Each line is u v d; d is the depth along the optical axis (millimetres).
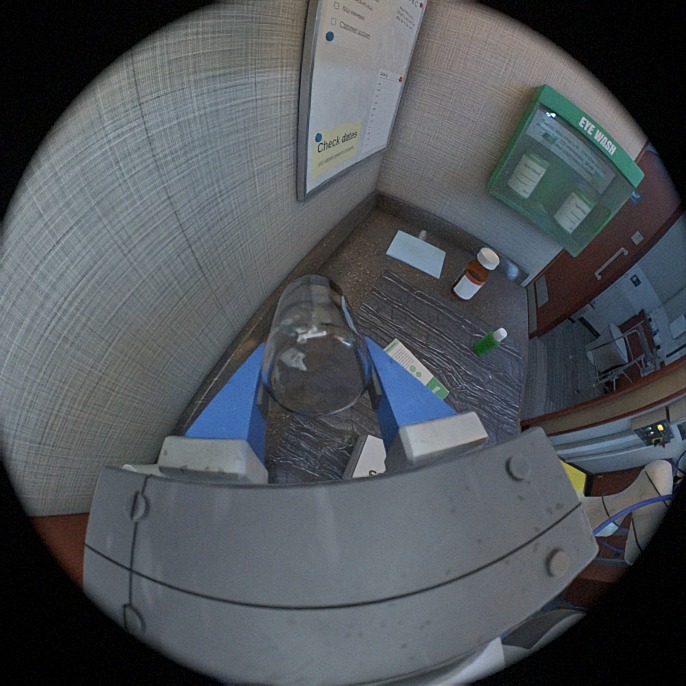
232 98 114
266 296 395
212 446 52
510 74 181
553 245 458
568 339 1840
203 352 292
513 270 585
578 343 1854
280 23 68
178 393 268
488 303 550
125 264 127
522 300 586
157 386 222
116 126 54
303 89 159
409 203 607
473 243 596
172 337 221
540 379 1550
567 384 1576
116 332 143
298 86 157
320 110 204
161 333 201
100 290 113
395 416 68
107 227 96
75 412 109
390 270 541
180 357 248
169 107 77
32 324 57
